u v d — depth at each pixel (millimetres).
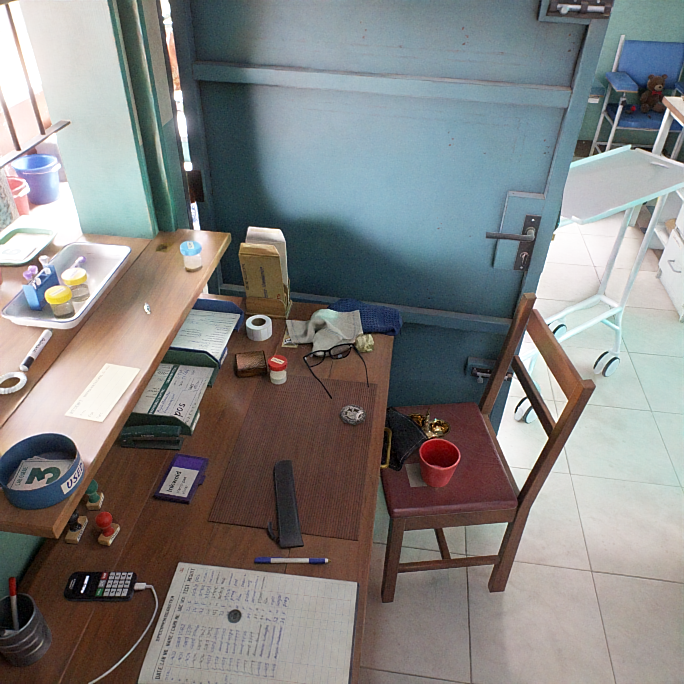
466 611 1813
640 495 2172
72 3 1181
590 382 1344
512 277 1740
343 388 1466
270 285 1625
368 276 1830
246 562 1094
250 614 1001
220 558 1099
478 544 1997
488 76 1425
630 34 4283
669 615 1817
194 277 1362
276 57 1489
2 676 931
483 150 1533
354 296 1885
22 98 3968
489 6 1337
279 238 1592
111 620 1004
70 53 1242
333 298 1893
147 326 1211
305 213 1739
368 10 1387
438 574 1907
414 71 1449
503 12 1339
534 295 1622
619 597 1859
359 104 1521
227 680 919
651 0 4141
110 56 1235
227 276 1930
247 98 1565
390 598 1812
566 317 3053
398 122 1530
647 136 4692
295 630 981
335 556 1108
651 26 4236
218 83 1556
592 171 2234
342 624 991
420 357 1985
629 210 2463
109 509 1178
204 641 964
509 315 1821
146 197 1431
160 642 961
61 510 859
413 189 1632
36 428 984
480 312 1834
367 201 1679
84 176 1414
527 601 1842
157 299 1289
